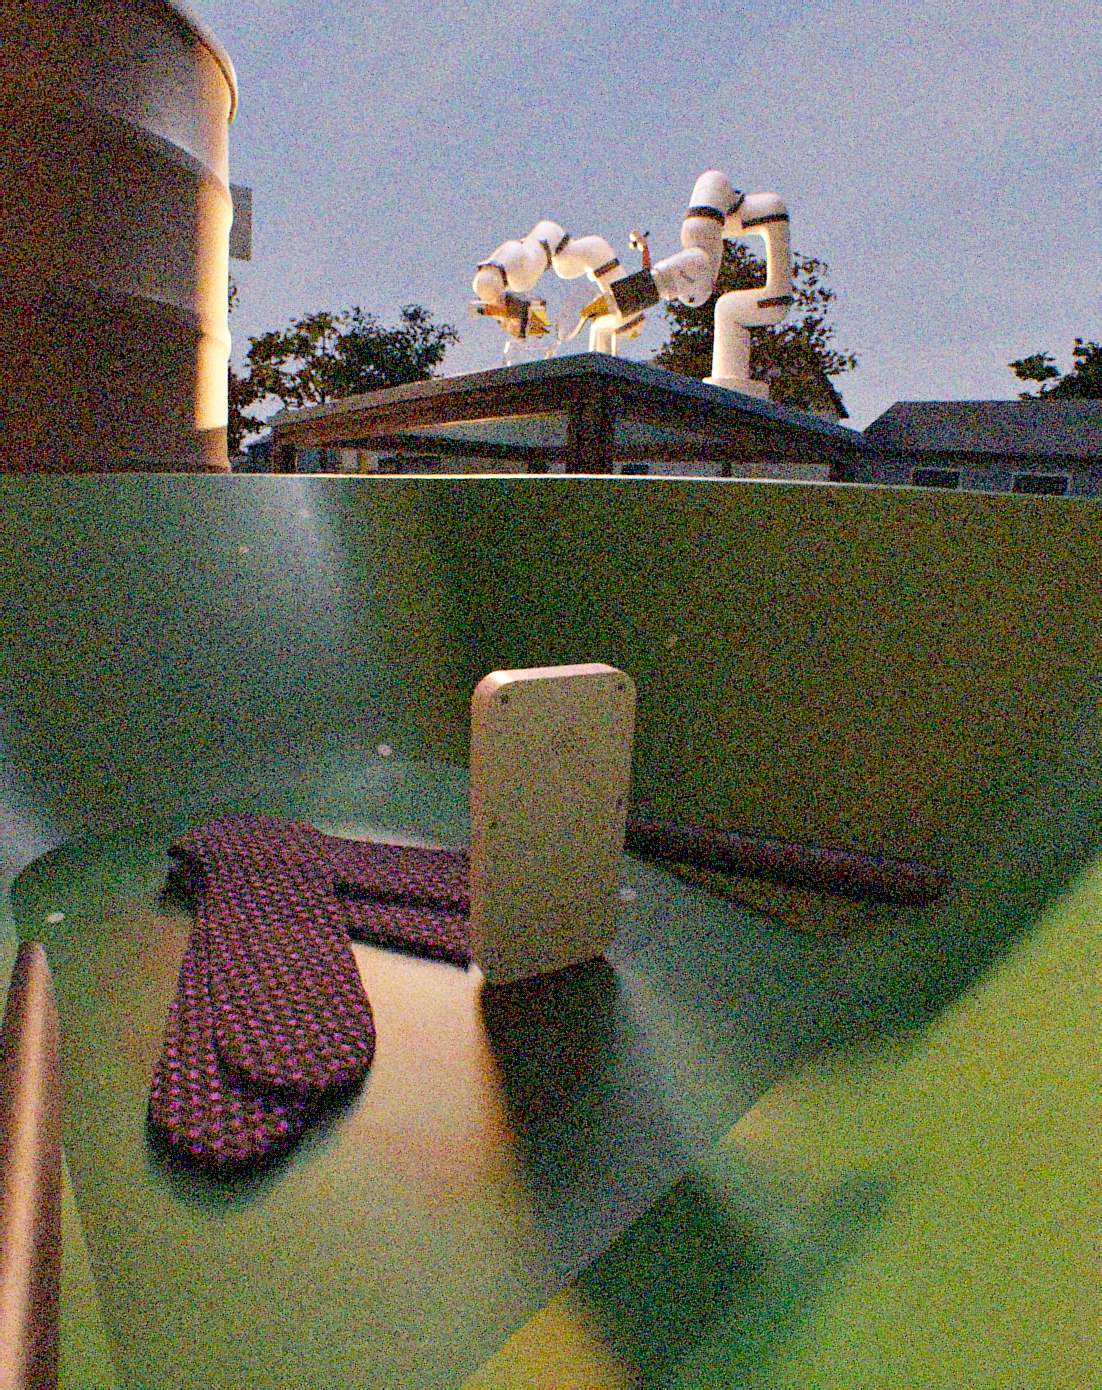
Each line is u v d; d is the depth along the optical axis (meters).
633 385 0.895
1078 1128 0.103
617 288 1.311
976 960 0.262
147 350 0.846
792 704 0.416
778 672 0.428
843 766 0.385
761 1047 0.273
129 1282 0.166
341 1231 0.187
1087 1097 0.109
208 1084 0.230
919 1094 0.179
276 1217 0.189
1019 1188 0.101
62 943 0.309
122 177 0.764
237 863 0.367
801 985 0.313
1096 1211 0.083
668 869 0.422
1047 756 0.304
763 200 1.319
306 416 1.395
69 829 0.412
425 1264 0.179
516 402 0.964
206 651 0.559
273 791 0.506
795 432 1.216
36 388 0.757
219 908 0.334
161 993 0.284
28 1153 0.175
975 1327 0.081
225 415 1.075
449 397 1.056
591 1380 0.137
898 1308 0.096
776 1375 0.103
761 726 0.426
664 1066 0.263
